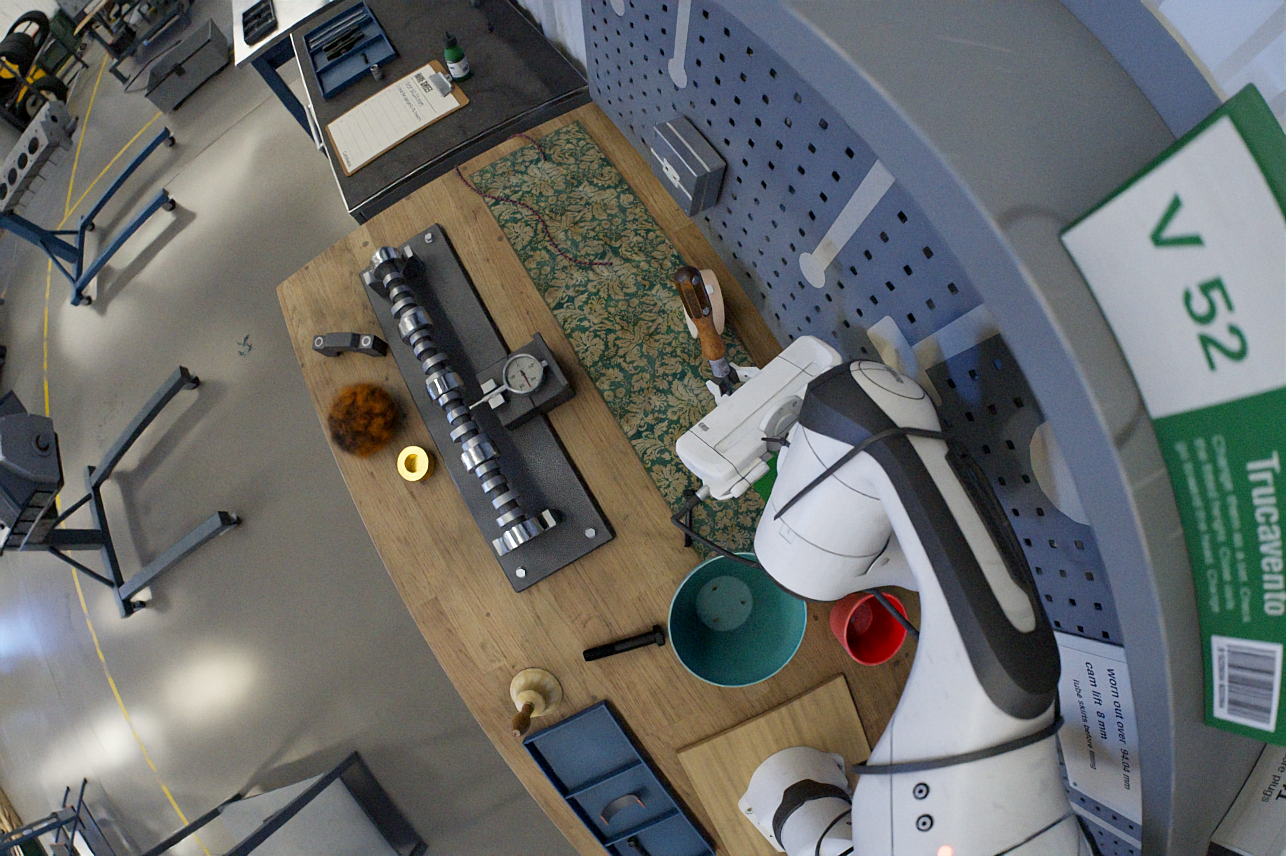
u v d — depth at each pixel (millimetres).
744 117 481
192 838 1377
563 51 913
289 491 1644
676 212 810
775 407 475
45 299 1826
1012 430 368
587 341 778
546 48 875
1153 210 65
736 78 444
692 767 672
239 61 921
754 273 699
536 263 797
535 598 726
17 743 1321
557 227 806
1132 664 99
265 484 1648
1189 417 76
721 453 488
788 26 116
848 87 115
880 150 121
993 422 390
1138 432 92
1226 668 68
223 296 1764
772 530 343
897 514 233
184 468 1657
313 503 1638
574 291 790
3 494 646
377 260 692
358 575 1603
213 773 1456
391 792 1482
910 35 109
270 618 1575
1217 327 59
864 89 110
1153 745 87
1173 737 77
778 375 514
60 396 1718
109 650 1522
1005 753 138
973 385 395
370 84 872
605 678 708
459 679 707
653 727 696
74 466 1659
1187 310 67
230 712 1510
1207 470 74
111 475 1652
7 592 1528
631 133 778
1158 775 83
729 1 128
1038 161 103
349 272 802
